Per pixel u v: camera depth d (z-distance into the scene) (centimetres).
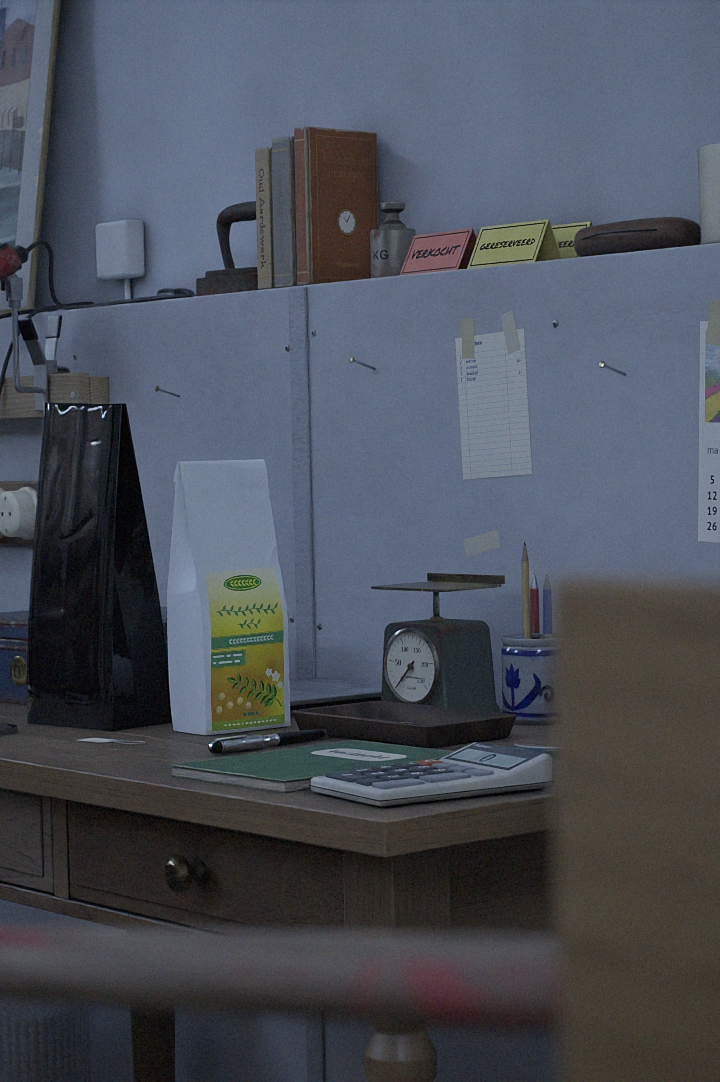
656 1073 24.8
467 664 241.0
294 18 291.4
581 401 240.2
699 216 243.0
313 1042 277.2
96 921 218.0
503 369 248.5
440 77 271.8
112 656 235.6
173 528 232.5
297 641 276.2
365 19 281.3
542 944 29.3
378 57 279.8
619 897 25.1
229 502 233.6
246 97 299.4
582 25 254.4
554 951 29.0
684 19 243.4
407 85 276.2
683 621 24.3
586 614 25.2
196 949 34.2
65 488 240.6
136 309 298.8
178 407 292.8
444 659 238.8
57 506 241.1
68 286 331.9
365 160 278.2
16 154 327.8
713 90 240.9
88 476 238.6
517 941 29.7
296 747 220.2
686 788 24.3
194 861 204.5
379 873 184.2
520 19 261.5
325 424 271.3
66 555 239.5
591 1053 25.5
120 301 302.4
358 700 250.6
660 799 24.6
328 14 286.5
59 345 312.5
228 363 284.7
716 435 226.7
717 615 23.9
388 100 278.8
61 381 303.7
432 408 257.3
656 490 232.9
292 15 291.7
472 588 239.7
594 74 253.4
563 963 25.7
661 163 246.7
